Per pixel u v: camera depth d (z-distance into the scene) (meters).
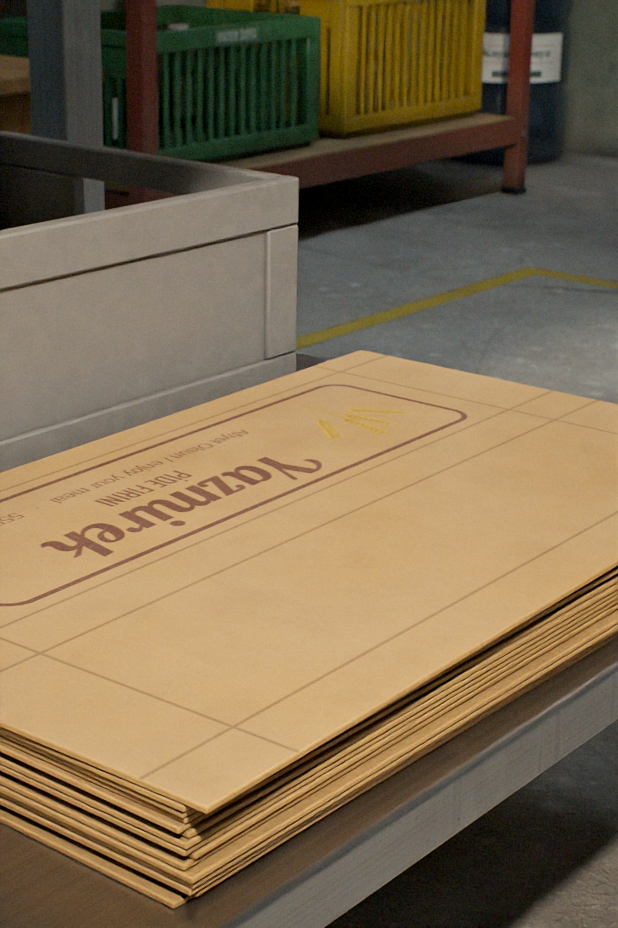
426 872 1.089
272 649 0.713
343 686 0.683
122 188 2.543
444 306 2.442
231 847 0.629
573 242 2.857
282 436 0.972
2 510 0.858
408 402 1.035
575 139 3.718
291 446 0.956
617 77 3.624
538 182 3.371
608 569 0.803
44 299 0.990
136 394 1.065
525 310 2.428
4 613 0.743
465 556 0.811
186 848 0.609
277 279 1.139
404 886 1.074
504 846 1.118
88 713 0.658
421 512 0.864
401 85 3.012
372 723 0.687
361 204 3.135
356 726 0.679
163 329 1.071
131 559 0.801
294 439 0.967
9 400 0.986
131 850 0.627
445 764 0.719
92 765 0.626
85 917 0.613
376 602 0.760
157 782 0.611
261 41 2.686
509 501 0.880
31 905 0.619
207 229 1.077
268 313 1.140
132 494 0.881
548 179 3.404
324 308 2.421
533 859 1.105
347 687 0.682
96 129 1.367
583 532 0.842
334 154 2.797
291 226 1.139
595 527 0.848
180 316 1.080
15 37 2.648
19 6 2.781
